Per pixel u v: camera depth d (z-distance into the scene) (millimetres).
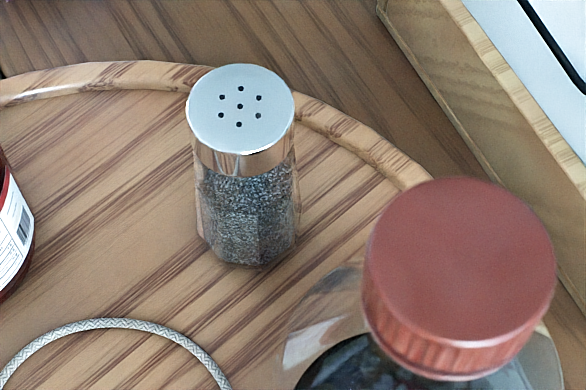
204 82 324
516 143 406
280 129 315
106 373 370
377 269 181
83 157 415
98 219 401
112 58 480
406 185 402
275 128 315
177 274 389
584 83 407
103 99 428
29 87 425
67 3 496
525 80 421
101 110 426
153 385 368
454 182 189
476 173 448
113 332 378
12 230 356
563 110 414
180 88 428
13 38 486
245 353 374
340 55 480
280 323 379
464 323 176
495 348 178
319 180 409
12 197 351
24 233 368
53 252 394
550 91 419
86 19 491
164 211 402
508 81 397
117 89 431
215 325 379
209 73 326
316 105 419
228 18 491
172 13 492
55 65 478
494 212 186
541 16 437
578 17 437
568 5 440
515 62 426
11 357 373
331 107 420
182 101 428
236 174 323
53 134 420
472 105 430
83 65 430
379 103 466
